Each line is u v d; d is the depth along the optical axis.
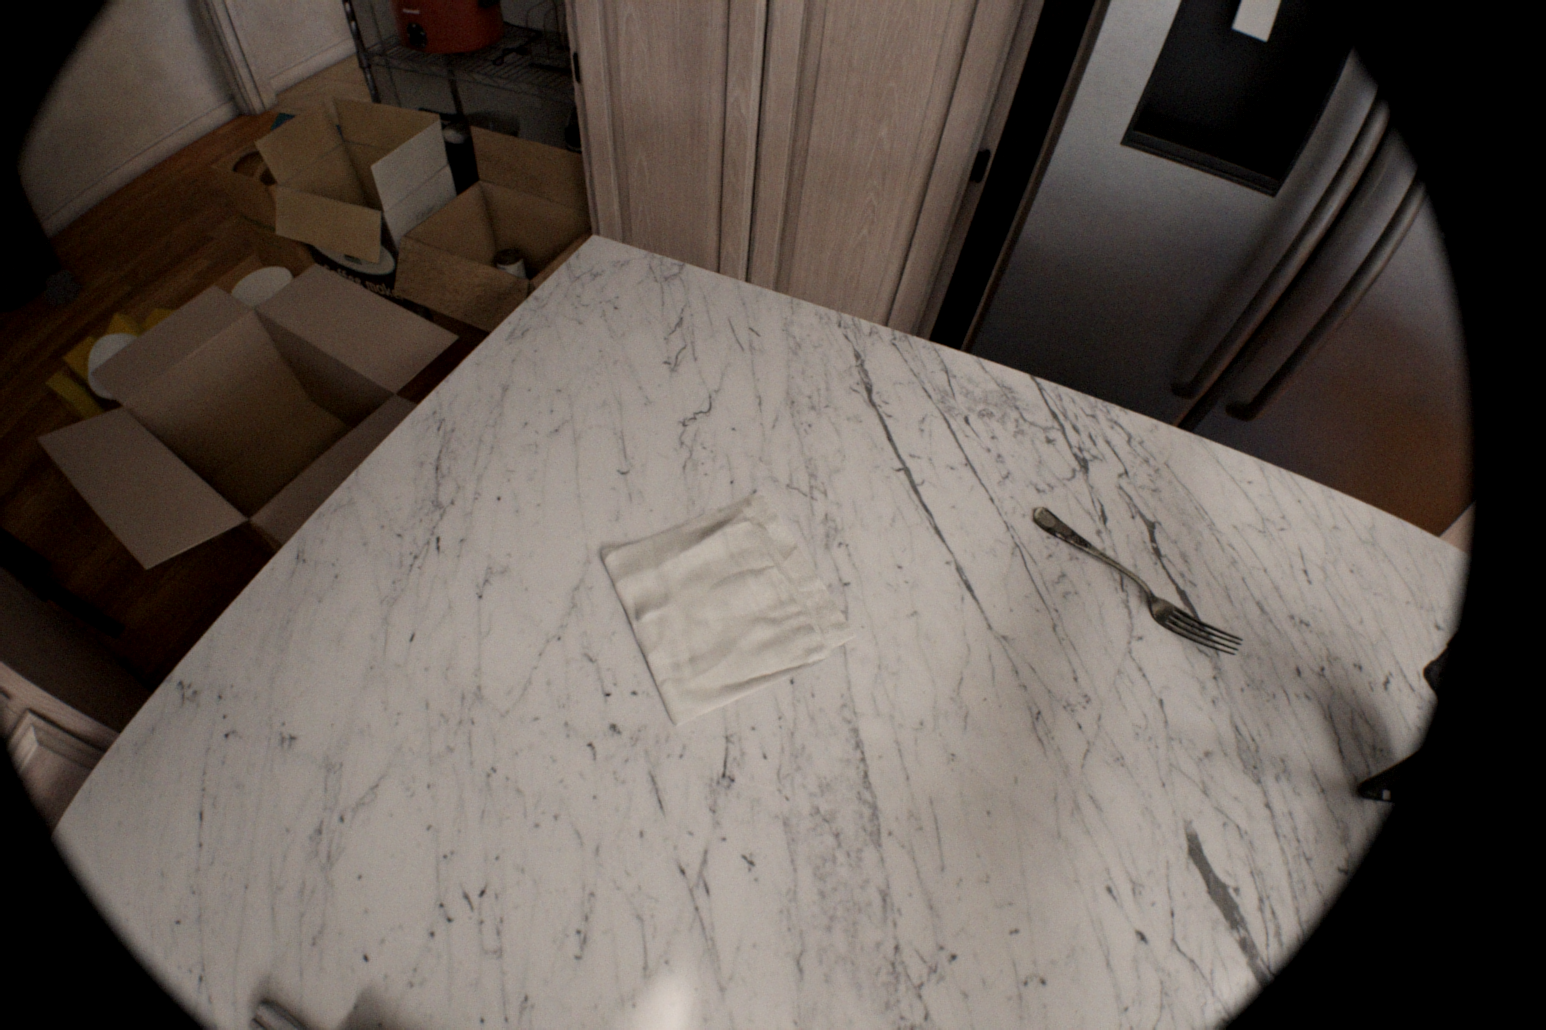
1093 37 0.666
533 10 1.820
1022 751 0.451
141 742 0.429
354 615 0.501
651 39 1.099
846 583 0.530
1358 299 0.654
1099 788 0.435
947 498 0.583
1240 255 0.748
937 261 1.173
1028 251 0.882
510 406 0.637
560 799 0.427
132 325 1.682
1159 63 0.649
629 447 0.610
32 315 1.900
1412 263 0.636
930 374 0.678
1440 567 0.542
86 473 1.069
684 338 0.702
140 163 2.418
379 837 0.406
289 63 2.864
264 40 2.701
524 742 0.449
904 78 0.968
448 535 0.548
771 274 1.356
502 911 0.384
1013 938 0.379
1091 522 0.571
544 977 0.363
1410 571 0.541
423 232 1.657
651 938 0.379
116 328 1.674
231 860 0.389
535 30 1.800
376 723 0.452
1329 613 0.516
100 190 2.304
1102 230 0.814
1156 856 0.406
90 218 2.250
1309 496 0.594
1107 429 0.639
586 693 0.471
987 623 0.511
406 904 0.383
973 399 0.658
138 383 1.282
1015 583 0.533
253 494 1.487
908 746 0.454
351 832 0.407
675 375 0.668
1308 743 0.448
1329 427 0.836
